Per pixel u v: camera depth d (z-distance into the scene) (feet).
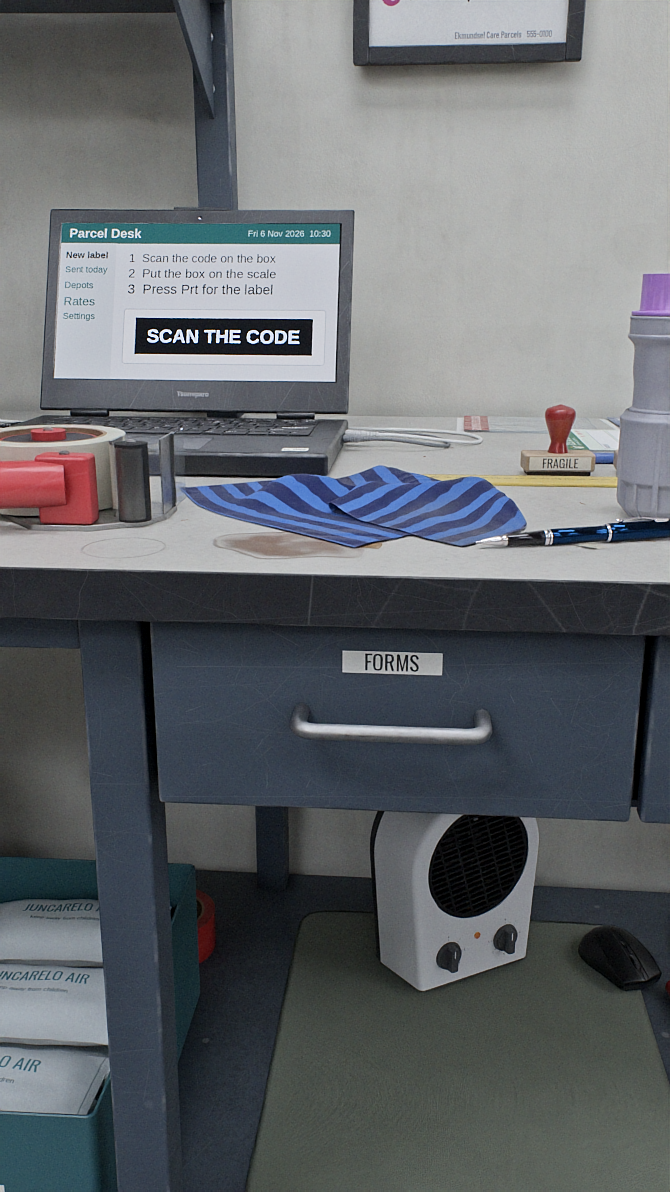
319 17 3.811
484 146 3.890
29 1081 2.871
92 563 1.964
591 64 3.786
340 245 3.538
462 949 3.911
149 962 2.320
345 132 3.914
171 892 3.803
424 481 2.575
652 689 1.984
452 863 3.955
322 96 3.885
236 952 4.160
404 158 3.924
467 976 3.959
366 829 4.764
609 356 4.072
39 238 4.115
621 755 2.022
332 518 2.328
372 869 3.961
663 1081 3.508
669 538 2.166
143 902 2.276
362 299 4.083
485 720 1.966
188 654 2.033
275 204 4.007
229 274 3.556
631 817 4.640
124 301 3.573
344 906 4.464
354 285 4.070
